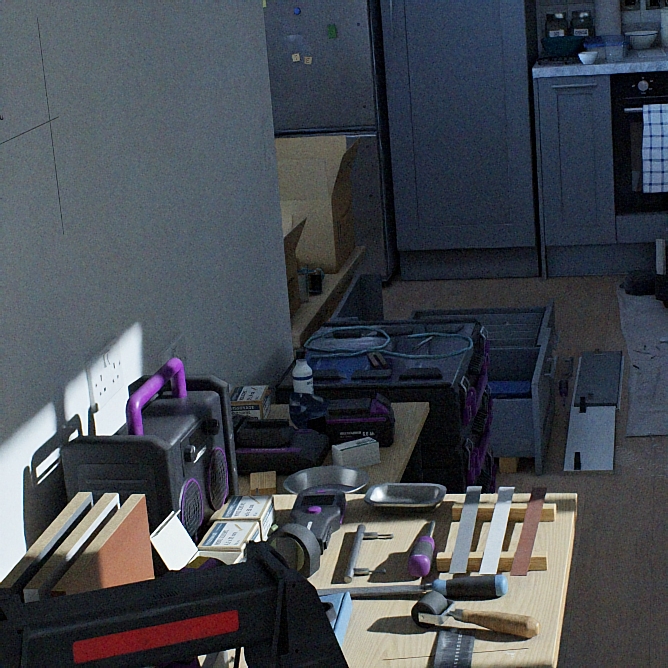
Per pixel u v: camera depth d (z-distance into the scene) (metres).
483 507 2.504
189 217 3.222
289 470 2.976
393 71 7.208
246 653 1.315
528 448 5.094
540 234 7.283
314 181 5.733
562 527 2.460
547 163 7.193
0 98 2.335
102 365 2.695
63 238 2.561
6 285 2.341
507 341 5.857
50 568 1.999
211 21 3.408
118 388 2.768
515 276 7.417
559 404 5.713
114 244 2.791
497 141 7.214
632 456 5.182
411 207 7.355
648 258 7.277
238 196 3.584
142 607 1.209
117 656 1.206
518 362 5.585
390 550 2.428
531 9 7.356
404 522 2.525
